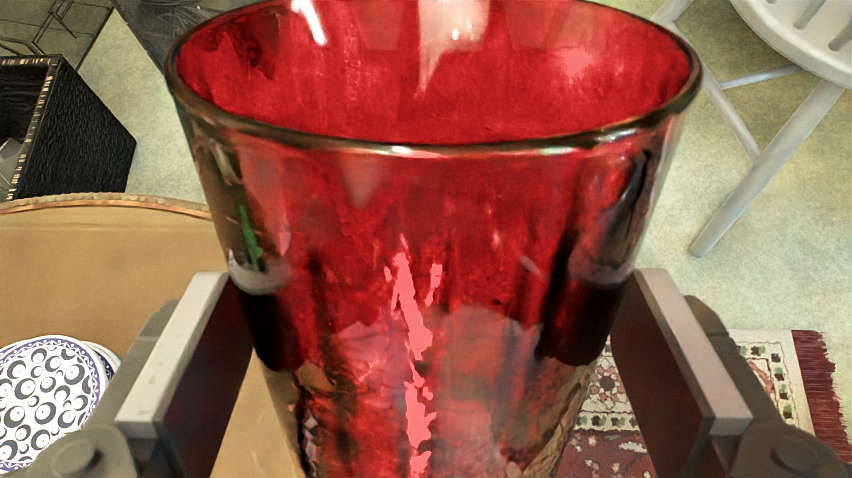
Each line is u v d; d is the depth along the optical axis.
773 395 1.084
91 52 1.517
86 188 1.191
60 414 0.412
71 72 1.143
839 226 1.222
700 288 1.182
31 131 1.049
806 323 1.143
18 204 0.545
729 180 1.278
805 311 1.152
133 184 1.346
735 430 0.080
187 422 0.088
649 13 1.482
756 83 1.379
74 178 1.152
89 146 1.203
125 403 0.082
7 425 0.410
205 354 0.095
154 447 0.080
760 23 0.844
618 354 0.114
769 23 0.833
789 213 1.240
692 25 1.460
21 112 1.287
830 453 0.072
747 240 1.219
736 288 1.178
